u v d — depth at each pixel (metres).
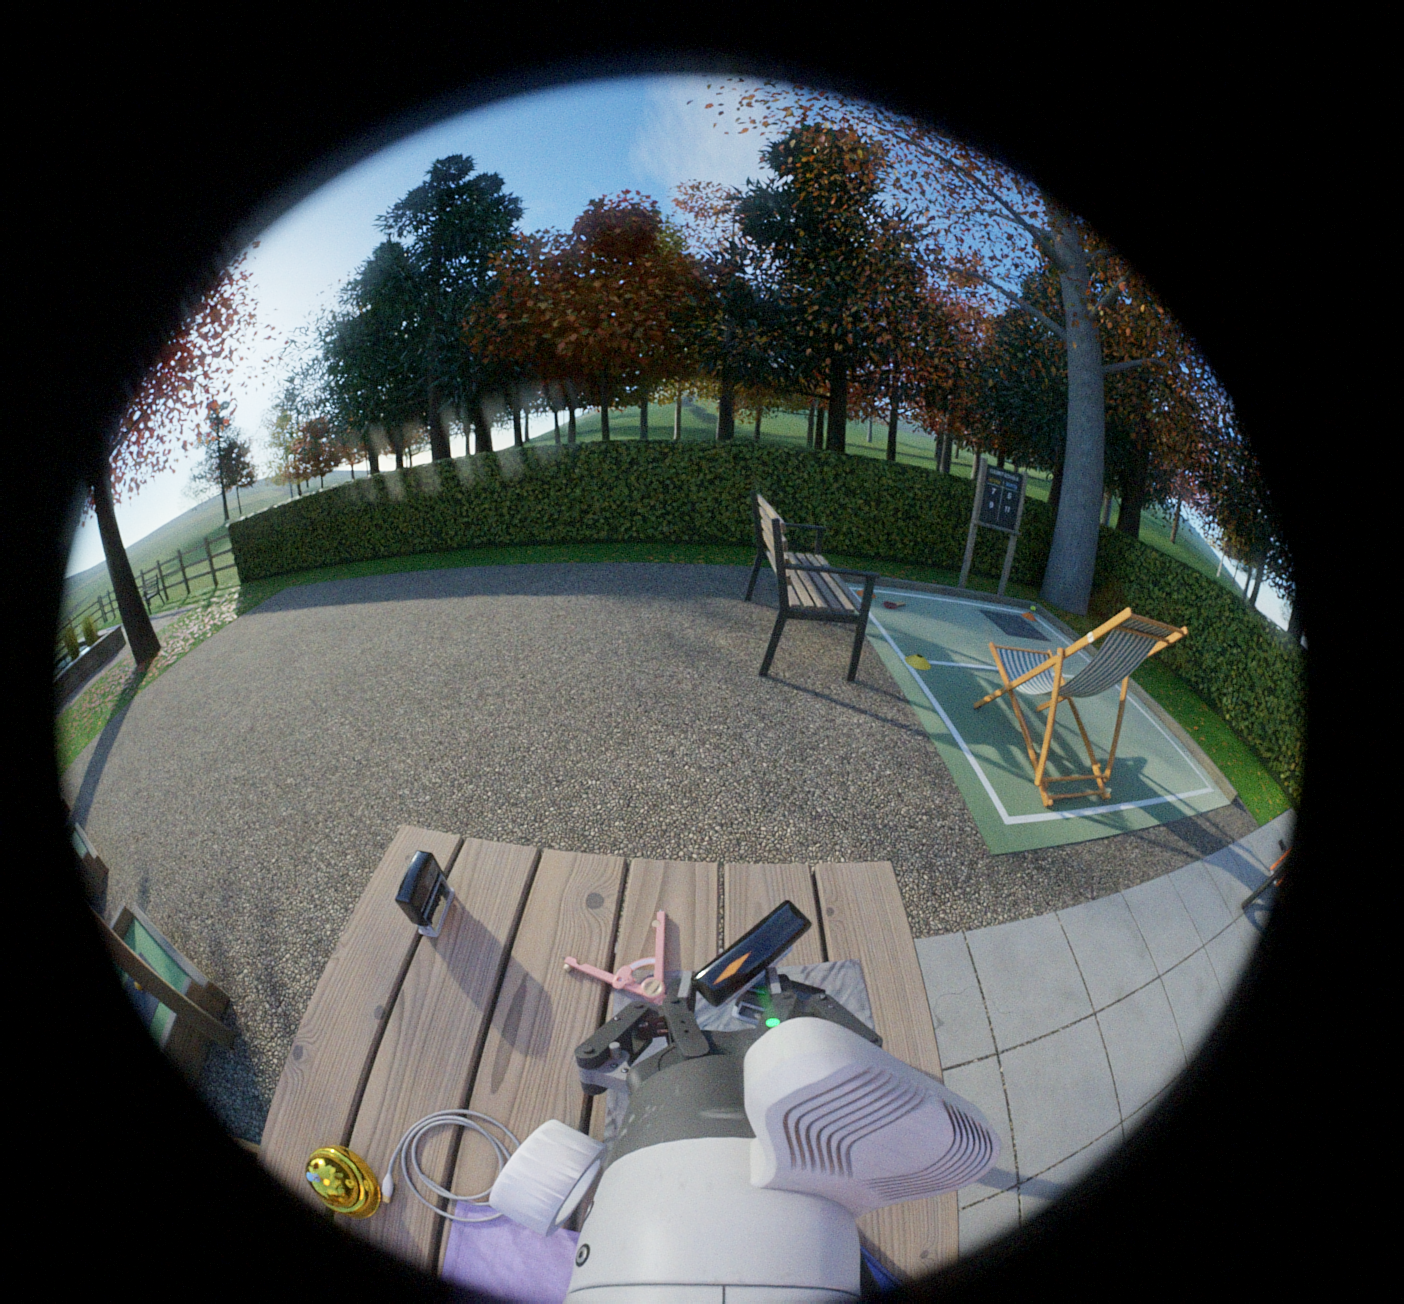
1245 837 1.020
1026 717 2.167
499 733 2.015
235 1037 0.587
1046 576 4.351
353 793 1.602
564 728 2.062
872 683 2.463
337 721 2.038
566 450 4.504
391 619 3.271
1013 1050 0.750
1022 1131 0.521
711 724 2.111
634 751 1.936
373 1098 0.246
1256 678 1.599
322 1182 0.118
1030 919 1.119
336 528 4.978
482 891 0.498
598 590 3.677
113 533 1.901
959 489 4.358
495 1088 0.293
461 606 3.440
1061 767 1.775
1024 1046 0.748
